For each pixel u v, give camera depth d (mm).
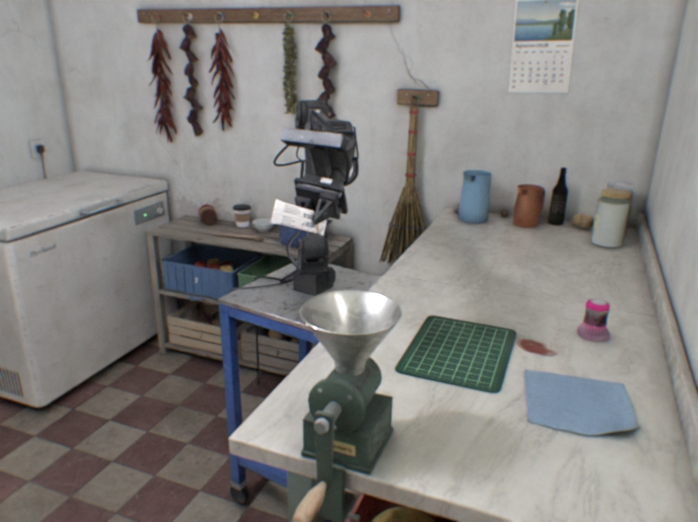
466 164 2412
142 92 2910
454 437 1012
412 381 1181
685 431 1014
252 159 2793
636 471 935
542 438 1012
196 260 3068
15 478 2113
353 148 1195
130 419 2453
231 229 2793
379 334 851
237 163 2832
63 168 3175
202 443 2310
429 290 1627
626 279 1722
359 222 2685
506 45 2209
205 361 2912
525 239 2075
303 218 1093
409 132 2379
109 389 2666
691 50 1707
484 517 854
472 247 1985
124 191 2737
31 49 2894
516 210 2213
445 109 2372
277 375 2795
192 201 3010
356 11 2358
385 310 943
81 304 2567
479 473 927
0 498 2020
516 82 2236
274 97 2644
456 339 1347
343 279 1898
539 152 2288
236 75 2681
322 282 1781
